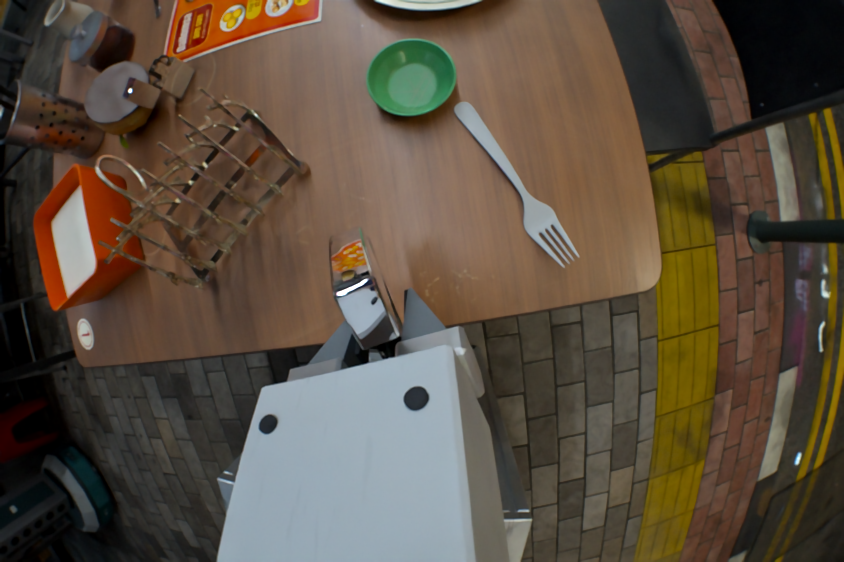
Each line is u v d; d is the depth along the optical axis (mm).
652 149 510
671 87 489
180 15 273
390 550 53
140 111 256
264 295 303
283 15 268
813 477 997
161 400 1197
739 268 950
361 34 267
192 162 264
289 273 299
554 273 281
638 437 1054
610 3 477
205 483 1231
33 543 1307
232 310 308
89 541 1502
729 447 1030
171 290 312
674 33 470
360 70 272
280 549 58
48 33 1041
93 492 1192
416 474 64
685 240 963
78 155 284
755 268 941
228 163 291
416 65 264
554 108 264
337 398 87
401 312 295
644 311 1001
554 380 1054
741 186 911
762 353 972
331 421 82
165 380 1178
